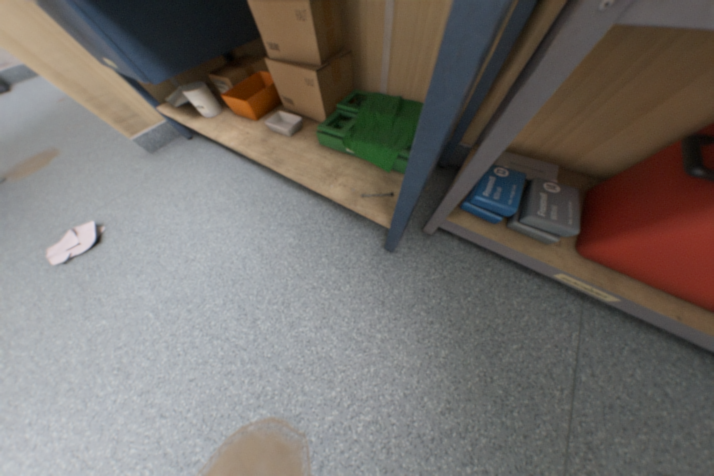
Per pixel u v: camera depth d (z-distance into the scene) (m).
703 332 0.344
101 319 0.557
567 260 0.427
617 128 0.445
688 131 0.393
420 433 0.387
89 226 0.715
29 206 0.837
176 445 0.406
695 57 0.329
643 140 0.437
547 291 0.504
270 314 0.528
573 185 0.530
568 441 0.366
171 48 0.566
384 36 0.557
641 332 0.444
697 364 0.408
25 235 0.750
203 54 0.630
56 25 0.618
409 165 0.248
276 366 0.465
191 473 0.383
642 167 0.398
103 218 0.765
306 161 0.580
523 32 0.411
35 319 0.572
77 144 1.077
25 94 1.545
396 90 0.664
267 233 0.667
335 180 0.529
